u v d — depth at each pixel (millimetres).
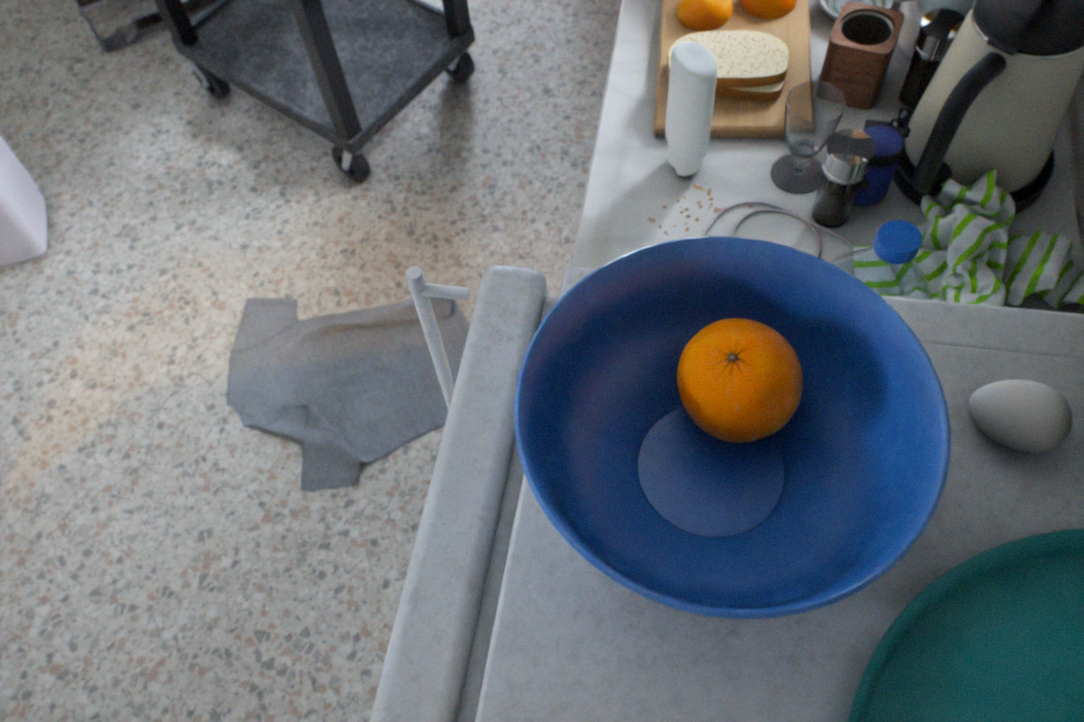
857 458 571
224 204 2399
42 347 2209
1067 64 954
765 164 1179
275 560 1893
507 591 573
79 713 1770
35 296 2289
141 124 2569
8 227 2245
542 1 2709
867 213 1127
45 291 2294
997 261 1035
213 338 2187
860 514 549
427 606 576
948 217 1028
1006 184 1072
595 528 558
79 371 2167
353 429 2032
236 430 2055
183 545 1926
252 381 2115
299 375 2114
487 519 604
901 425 549
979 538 569
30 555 1941
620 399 613
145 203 2420
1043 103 987
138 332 2211
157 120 2572
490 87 2548
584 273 693
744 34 1226
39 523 1977
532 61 2587
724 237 585
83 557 1930
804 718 524
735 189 1162
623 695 537
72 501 1997
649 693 537
